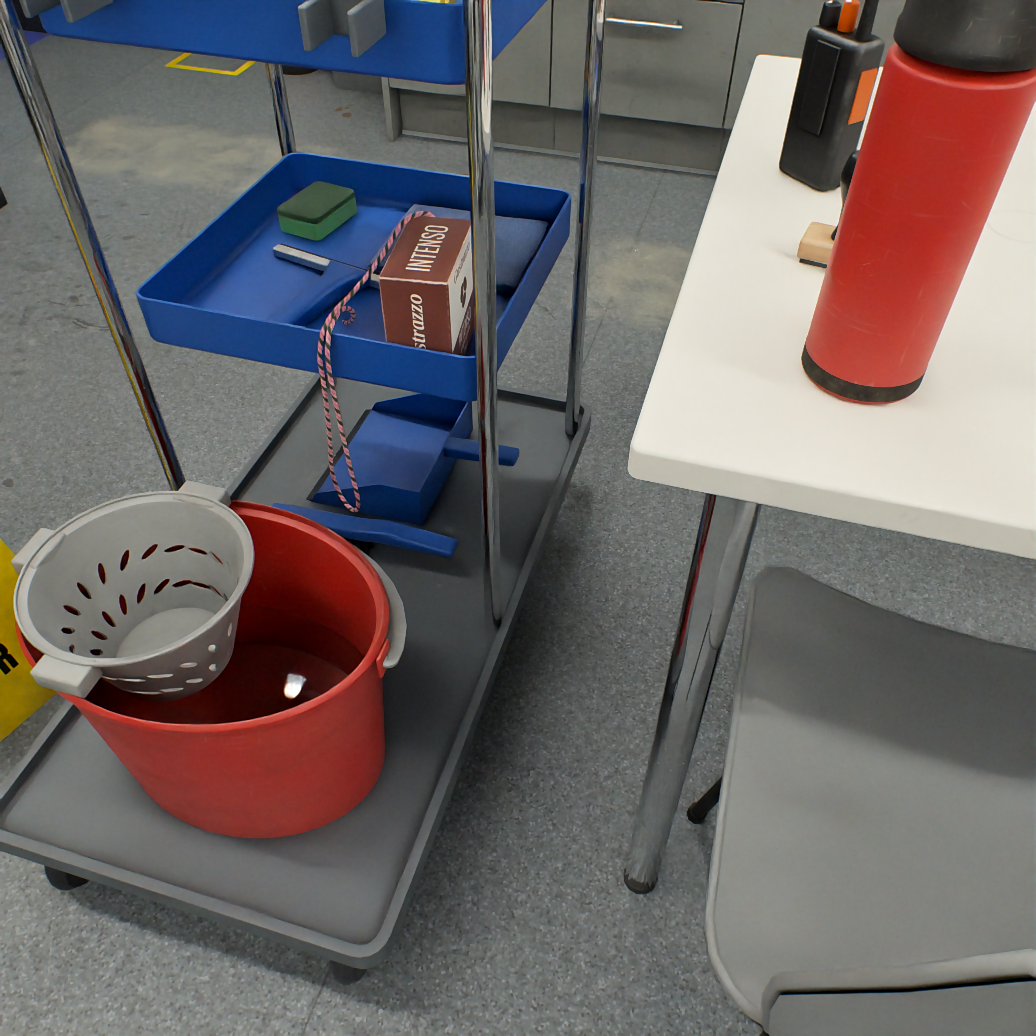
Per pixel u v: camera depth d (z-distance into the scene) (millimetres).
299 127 2652
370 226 1204
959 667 773
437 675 1132
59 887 1041
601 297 2016
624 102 2319
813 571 1449
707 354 603
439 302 881
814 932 612
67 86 2858
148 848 974
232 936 1050
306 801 933
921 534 517
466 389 933
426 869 1106
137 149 2539
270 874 955
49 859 952
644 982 1017
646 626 1370
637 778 1193
